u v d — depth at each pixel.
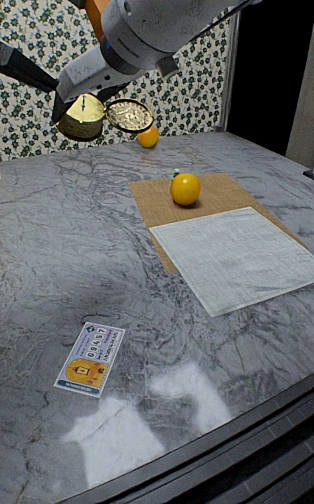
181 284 0.525
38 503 0.266
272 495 0.245
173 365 0.399
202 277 0.538
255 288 0.516
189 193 0.702
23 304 0.484
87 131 0.377
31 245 0.615
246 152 1.091
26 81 0.328
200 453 0.277
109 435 0.326
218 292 0.508
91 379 0.381
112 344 0.424
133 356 0.409
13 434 0.321
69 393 0.365
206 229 0.663
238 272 0.550
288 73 1.499
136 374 0.388
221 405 0.355
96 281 0.529
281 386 0.373
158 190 0.822
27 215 0.713
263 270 0.555
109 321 0.458
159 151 1.086
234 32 1.060
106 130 1.115
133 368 0.395
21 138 1.000
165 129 1.217
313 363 0.399
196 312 0.474
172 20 0.208
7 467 0.292
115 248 0.608
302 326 0.451
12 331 0.439
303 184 0.873
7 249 0.603
